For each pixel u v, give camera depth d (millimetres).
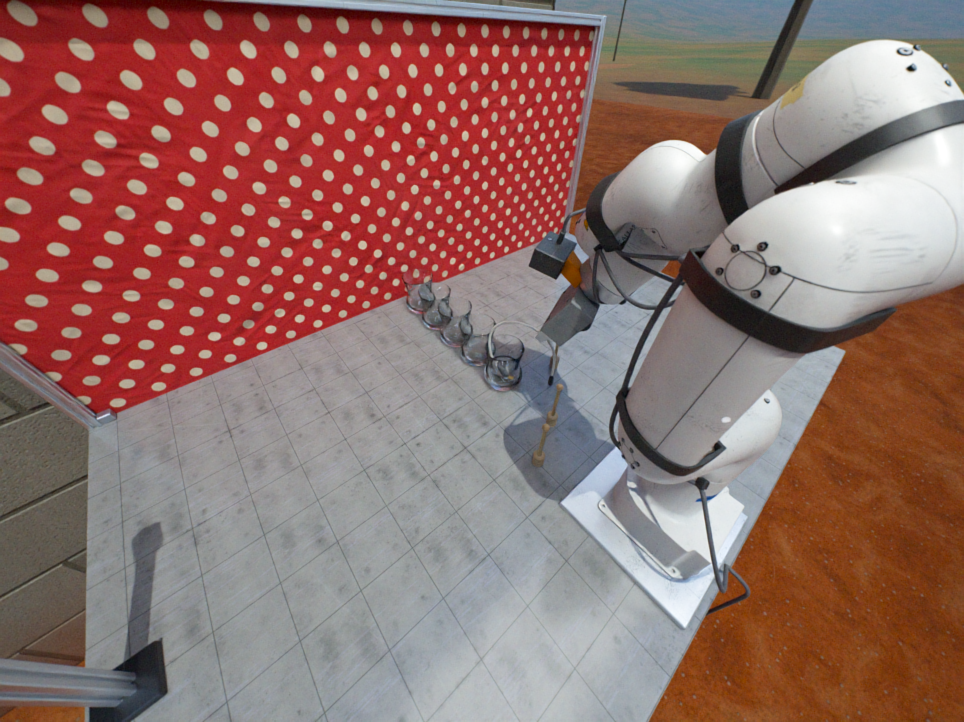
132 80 456
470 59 734
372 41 606
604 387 715
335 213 718
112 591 438
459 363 761
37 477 667
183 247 583
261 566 462
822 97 204
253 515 512
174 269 590
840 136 202
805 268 158
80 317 543
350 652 399
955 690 932
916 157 182
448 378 726
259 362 752
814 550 1191
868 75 191
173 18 451
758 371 190
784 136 225
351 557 473
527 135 943
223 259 630
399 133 718
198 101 506
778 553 1182
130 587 442
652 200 315
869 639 1012
